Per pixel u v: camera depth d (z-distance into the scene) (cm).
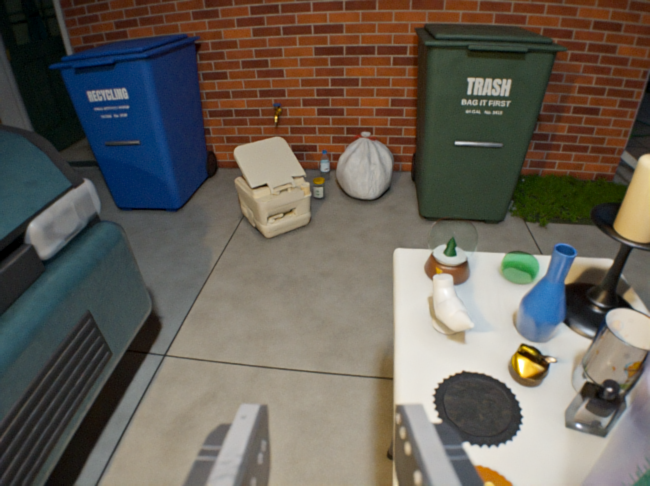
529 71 167.6
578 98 236.9
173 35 229.7
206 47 253.1
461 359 57.0
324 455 118.5
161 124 213.5
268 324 166.0
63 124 368.7
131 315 125.6
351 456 117.8
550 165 266.1
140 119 210.1
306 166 295.2
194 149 258.4
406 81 249.2
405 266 75.8
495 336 60.3
